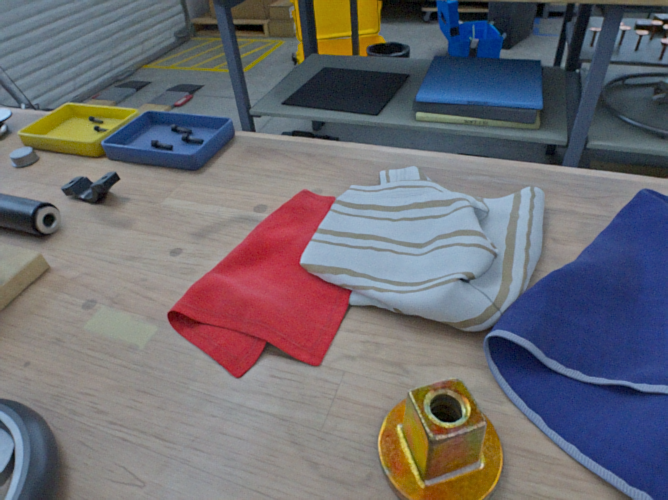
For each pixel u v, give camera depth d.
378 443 0.241
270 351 0.304
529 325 0.276
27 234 0.426
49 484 0.229
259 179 0.467
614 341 0.284
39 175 0.512
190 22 3.982
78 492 0.242
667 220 0.324
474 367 0.282
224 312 0.324
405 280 0.322
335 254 0.349
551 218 0.385
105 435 0.266
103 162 0.522
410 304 0.297
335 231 0.375
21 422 0.246
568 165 1.448
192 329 0.321
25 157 0.527
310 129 2.501
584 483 0.226
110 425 0.271
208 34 4.046
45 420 0.260
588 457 0.232
